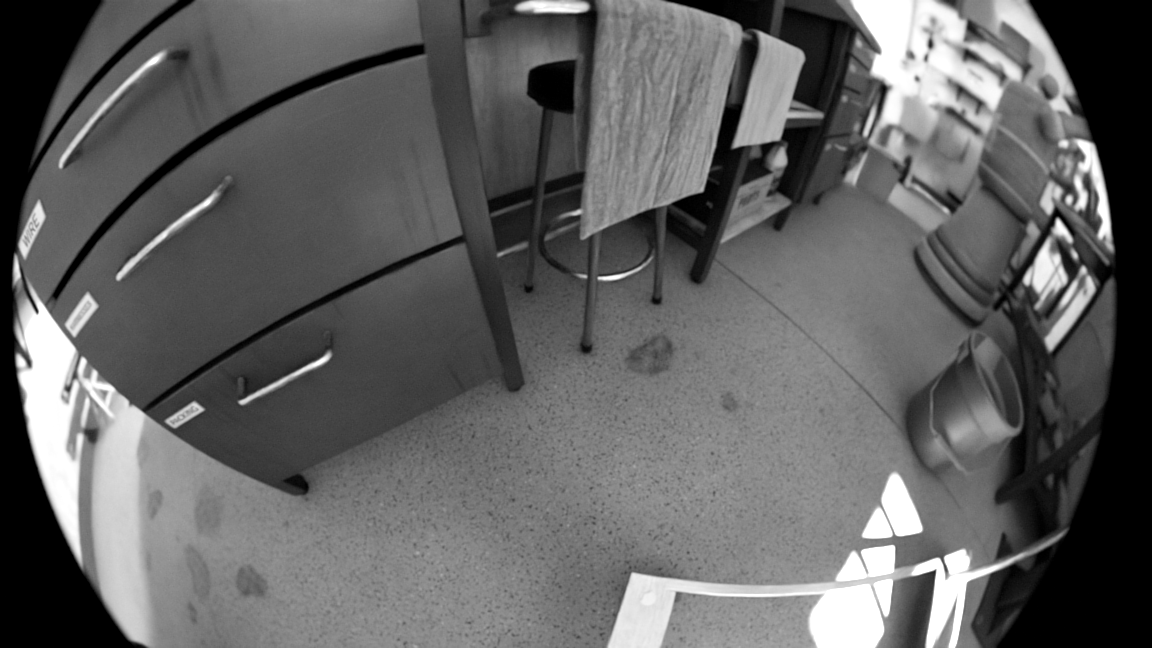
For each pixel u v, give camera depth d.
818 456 0.539
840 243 1.097
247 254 0.199
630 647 0.272
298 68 0.144
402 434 0.607
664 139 0.309
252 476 0.331
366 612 0.341
